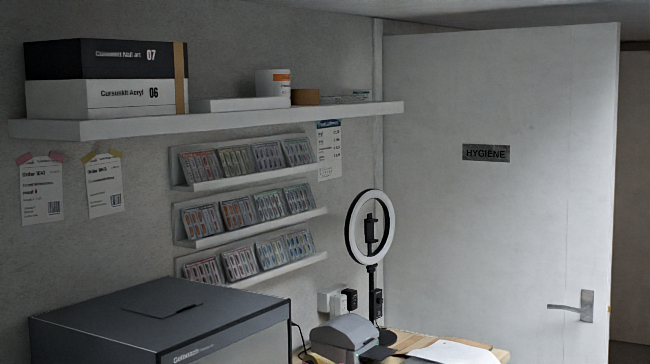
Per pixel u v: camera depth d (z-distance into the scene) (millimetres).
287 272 2382
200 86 1998
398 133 2778
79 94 1437
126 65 1508
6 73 1526
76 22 1658
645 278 4888
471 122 2593
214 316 1537
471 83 2576
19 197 1569
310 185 2457
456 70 2604
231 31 2086
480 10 2530
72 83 1444
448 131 2652
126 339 1406
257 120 1835
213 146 2038
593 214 2376
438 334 2780
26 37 1558
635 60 4745
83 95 1431
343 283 2669
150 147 1864
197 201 1999
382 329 2581
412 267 2813
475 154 2595
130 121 1501
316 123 2459
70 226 1680
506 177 2540
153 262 1898
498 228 2581
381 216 2840
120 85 1492
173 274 1960
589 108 2343
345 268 2673
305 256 2355
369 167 2768
